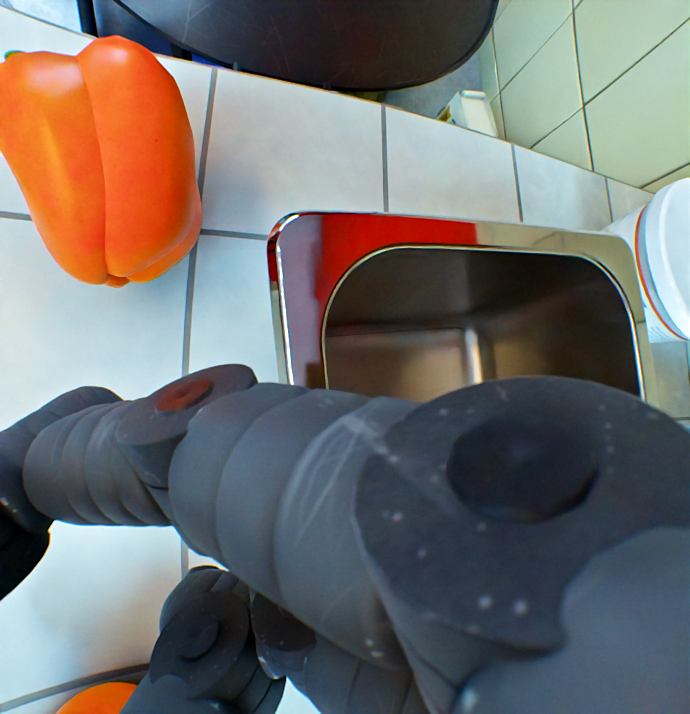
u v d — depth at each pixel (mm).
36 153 109
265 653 51
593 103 444
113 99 118
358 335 210
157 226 131
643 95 386
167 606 59
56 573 156
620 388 157
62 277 170
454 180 252
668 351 313
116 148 118
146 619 166
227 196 201
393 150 239
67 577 158
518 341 209
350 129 231
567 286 166
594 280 155
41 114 109
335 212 111
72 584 158
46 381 164
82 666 156
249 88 212
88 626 158
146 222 127
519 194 271
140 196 123
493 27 634
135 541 169
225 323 194
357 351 214
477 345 234
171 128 128
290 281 104
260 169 209
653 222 206
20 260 165
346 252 110
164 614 58
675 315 206
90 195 116
